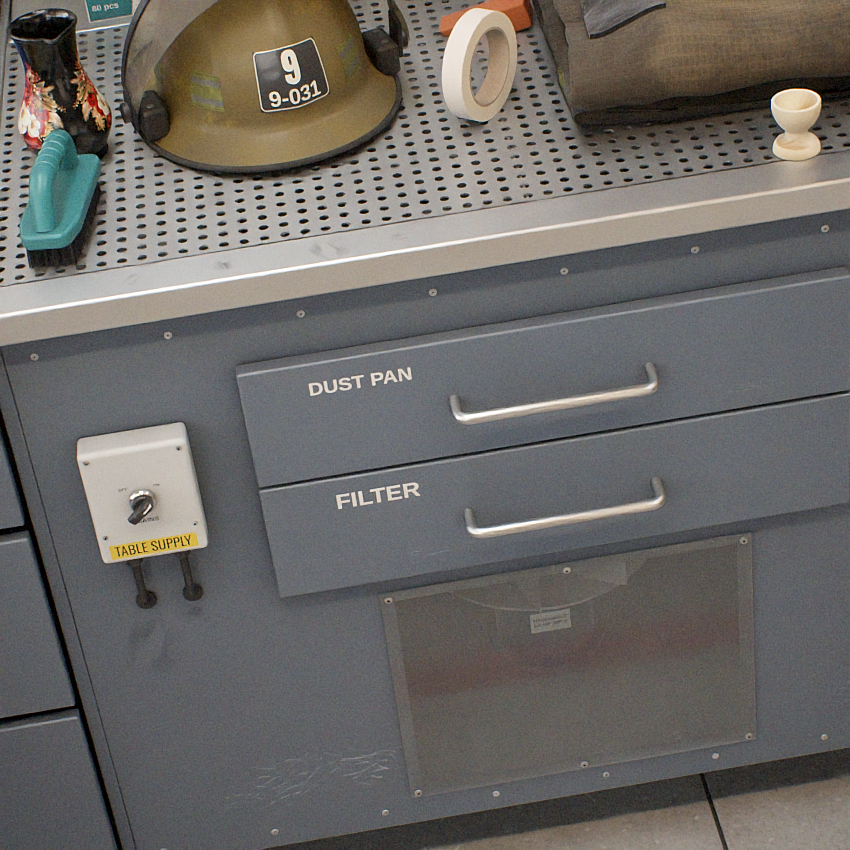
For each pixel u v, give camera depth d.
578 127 2.193
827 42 2.093
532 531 2.264
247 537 2.248
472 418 2.119
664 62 2.093
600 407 2.183
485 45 2.364
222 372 2.125
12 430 2.132
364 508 2.218
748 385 2.191
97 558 2.238
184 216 2.134
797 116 2.062
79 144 2.206
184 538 2.192
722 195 2.055
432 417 2.163
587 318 2.119
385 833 2.665
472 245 2.043
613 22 2.136
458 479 2.212
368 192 2.133
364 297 2.096
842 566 2.379
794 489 2.278
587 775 2.515
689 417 2.212
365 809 2.500
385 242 2.052
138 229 2.123
